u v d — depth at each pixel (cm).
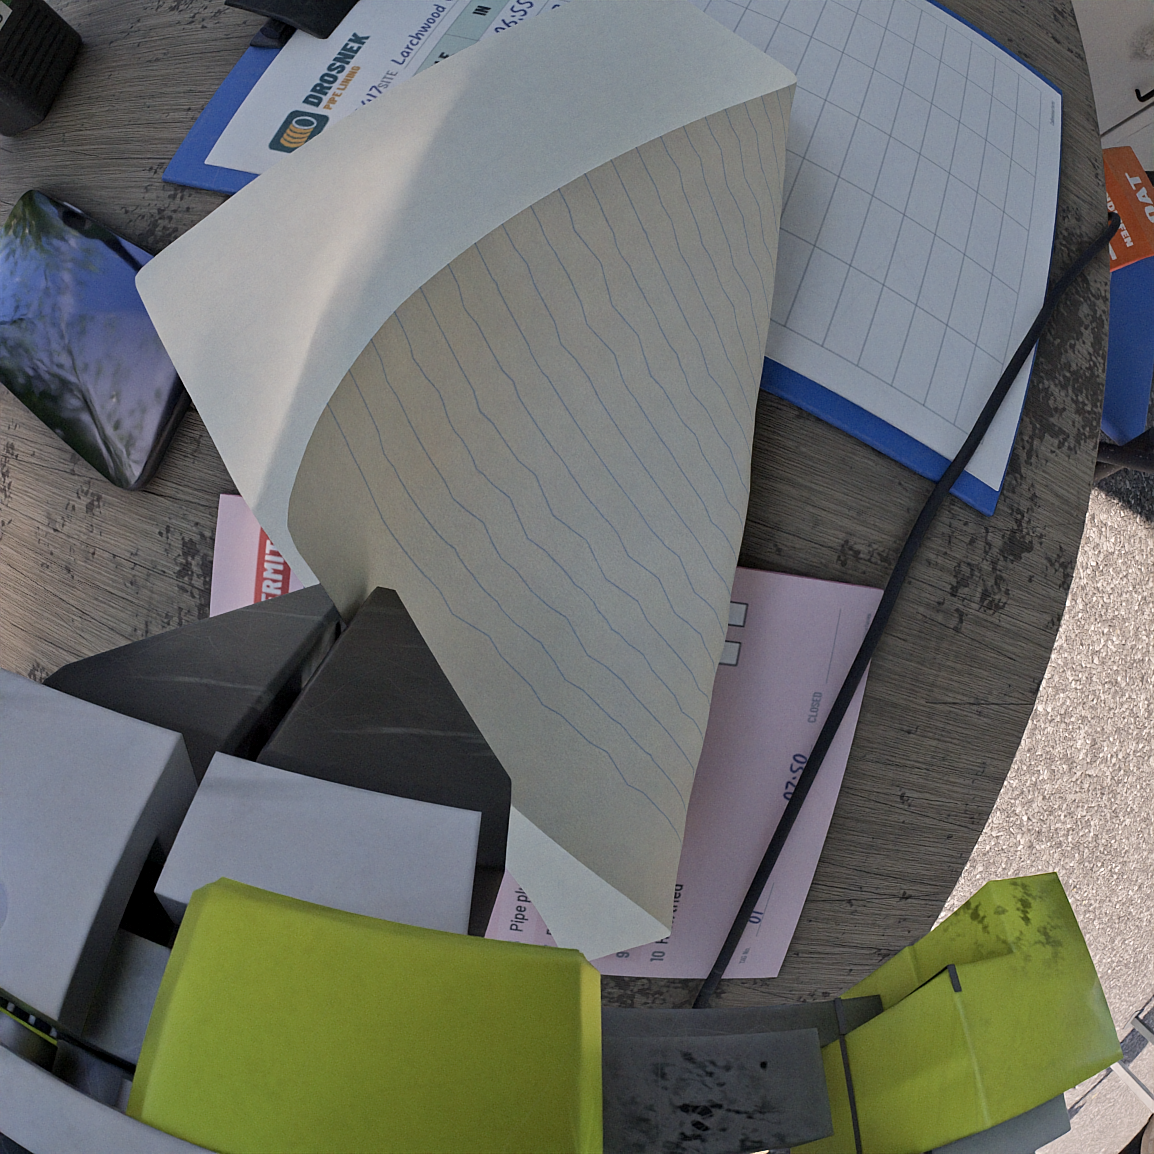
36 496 18.1
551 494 13.6
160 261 16.7
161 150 17.2
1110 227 17.7
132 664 6.4
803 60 16.9
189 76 16.9
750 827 19.2
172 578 18.5
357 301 17.0
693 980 20.0
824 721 19.0
